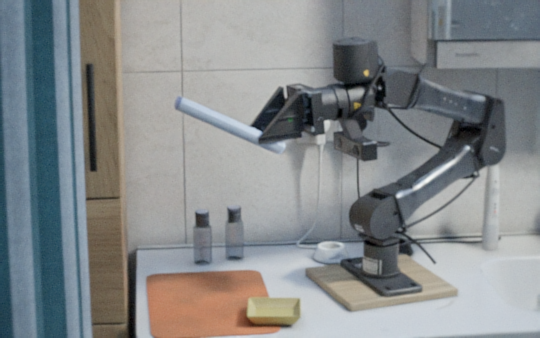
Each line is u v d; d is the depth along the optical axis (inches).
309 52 89.95
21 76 12.10
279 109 79.01
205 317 78.23
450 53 85.11
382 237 81.81
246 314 78.71
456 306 79.99
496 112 85.11
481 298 81.37
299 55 89.93
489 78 91.78
